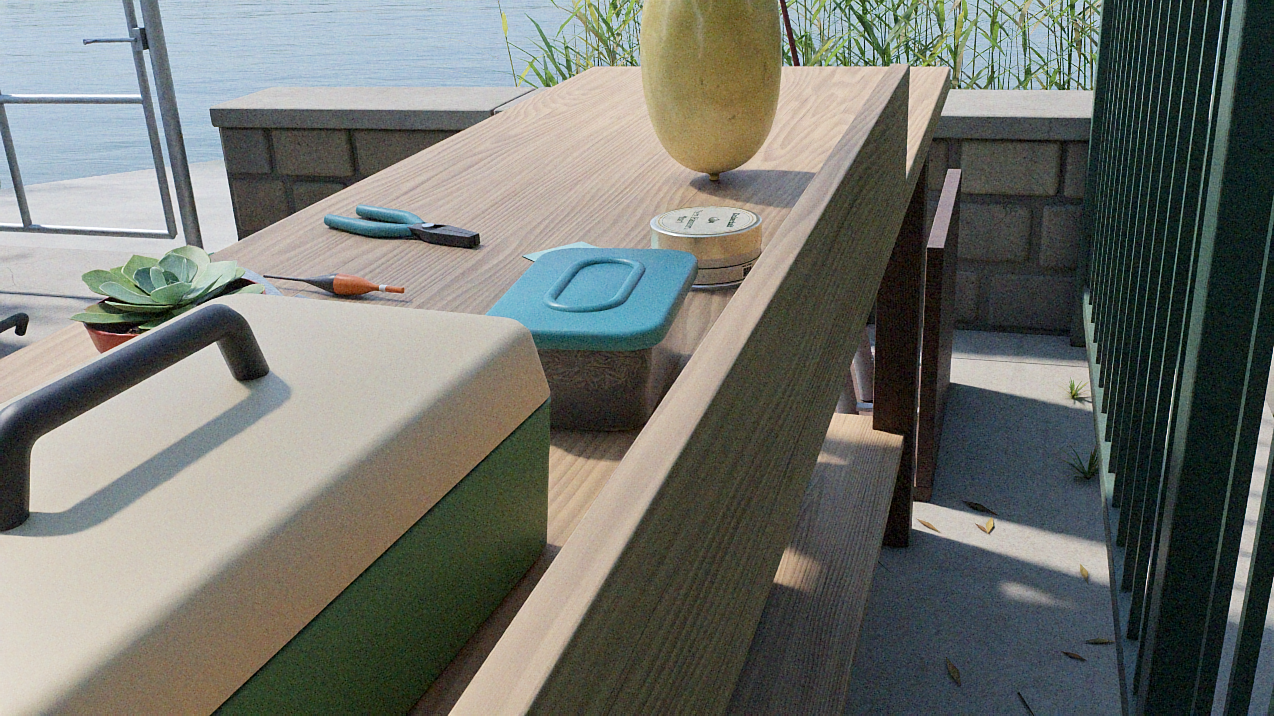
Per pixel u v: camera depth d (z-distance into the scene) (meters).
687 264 0.774
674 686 0.431
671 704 0.429
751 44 1.159
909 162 1.301
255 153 3.478
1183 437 1.082
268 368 0.503
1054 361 2.839
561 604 0.333
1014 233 2.915
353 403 0.467
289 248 1.107
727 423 0.485
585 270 0.773
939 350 2.162
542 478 0.563
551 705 0.307
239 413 0.464
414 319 0.553
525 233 1.114
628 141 1.471
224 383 0.493
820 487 1.861
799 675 1.433
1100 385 2.306
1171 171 1.563
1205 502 1.094
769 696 1.399
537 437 0.550
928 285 2.096
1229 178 0.985
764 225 1.101
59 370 0.848
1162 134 1.661
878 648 1.841
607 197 1.223
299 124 3.371
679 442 0.424
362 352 0.518
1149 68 1.852
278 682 0.383
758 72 1.173
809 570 1.644
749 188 1.229
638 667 0.383
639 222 1.130
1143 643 1.436
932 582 2.001
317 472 0.414
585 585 0.342
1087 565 2.024
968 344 2.964
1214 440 1.071
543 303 0.716
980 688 1.740
